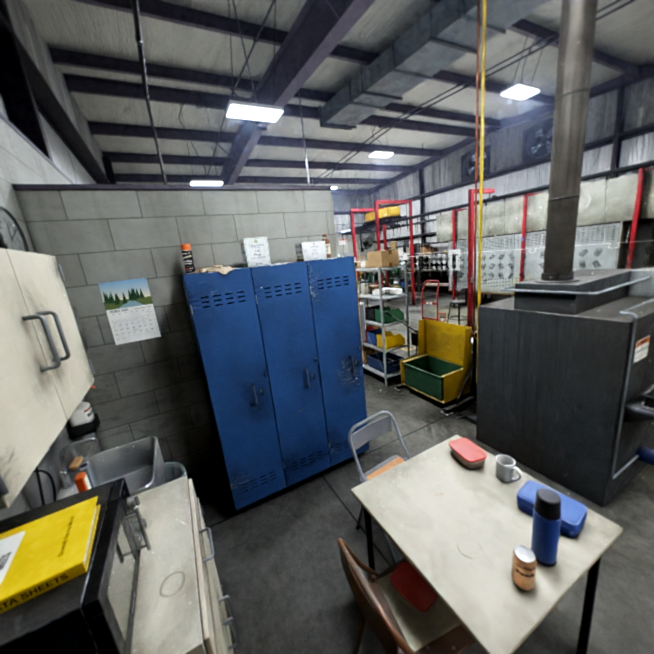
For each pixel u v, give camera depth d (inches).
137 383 85.86
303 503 91.70
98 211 75.37
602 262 219.90
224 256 91.07
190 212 84.88
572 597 61.05
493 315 95.97
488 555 42.59
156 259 82.94
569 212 77.63
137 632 32.51
